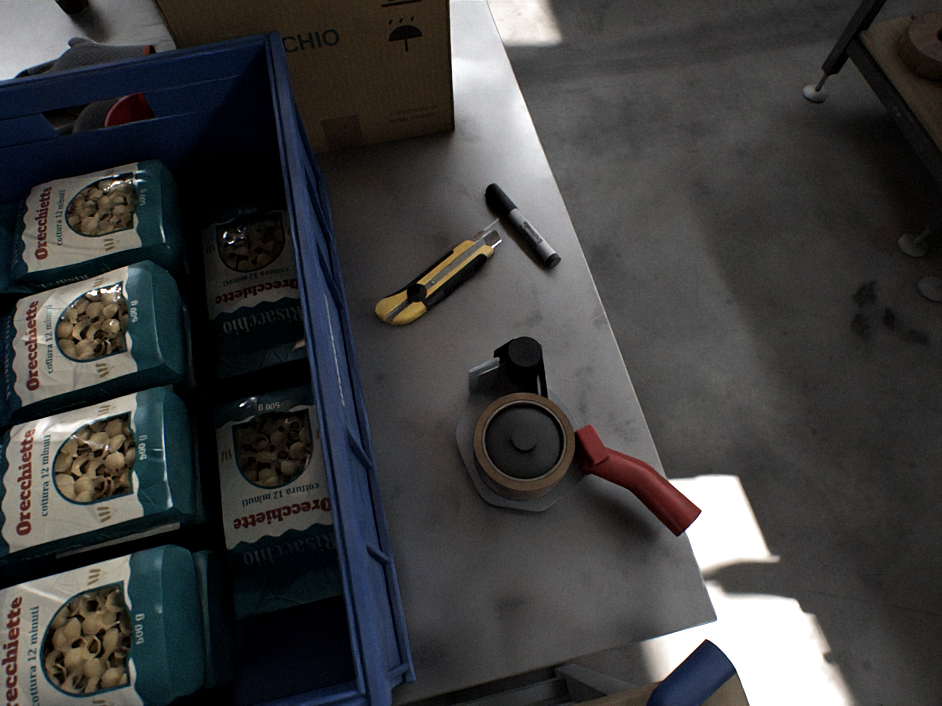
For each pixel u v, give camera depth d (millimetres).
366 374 675
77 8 918
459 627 570
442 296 699
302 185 507
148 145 650
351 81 710
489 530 605
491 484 583
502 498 605
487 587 583
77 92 577
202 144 666
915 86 1651
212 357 670
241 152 689
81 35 909
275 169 725
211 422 640
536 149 796
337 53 673
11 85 563
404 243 743
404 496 620
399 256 735
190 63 577
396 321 685
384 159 796
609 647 559
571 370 670
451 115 788
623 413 649
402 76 718
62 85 568
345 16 635
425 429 648
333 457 411
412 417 654
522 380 636
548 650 560
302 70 683
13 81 563
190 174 701
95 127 765
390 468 632
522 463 567
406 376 673
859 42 1752
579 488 619
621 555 592
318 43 657
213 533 594
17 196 671
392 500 619
